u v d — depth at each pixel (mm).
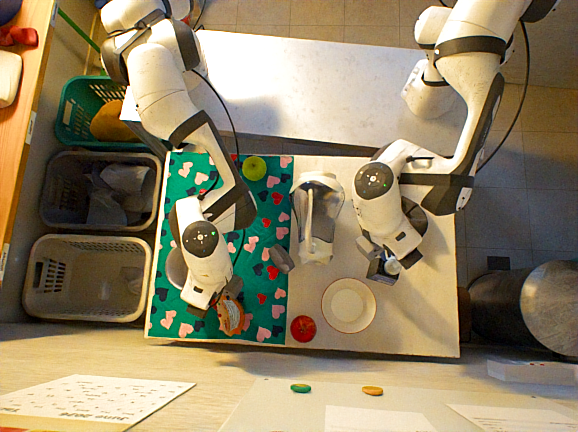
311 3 2275
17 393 538
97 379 654
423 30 1060
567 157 1995
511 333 1483
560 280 1336
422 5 2232
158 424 448
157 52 806
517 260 1898
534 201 1955
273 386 640
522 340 1449
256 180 1244
